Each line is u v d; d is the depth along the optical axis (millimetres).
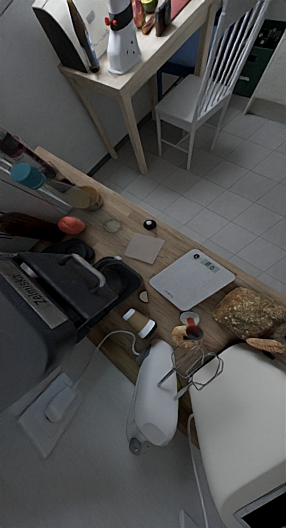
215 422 226
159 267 395
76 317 289
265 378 230
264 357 274
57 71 812
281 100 1023
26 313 101
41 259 163
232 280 335
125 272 370
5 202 317
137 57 658
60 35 632
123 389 316
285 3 916
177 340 344
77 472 185
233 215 1185
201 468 272
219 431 213
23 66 727
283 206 1108
